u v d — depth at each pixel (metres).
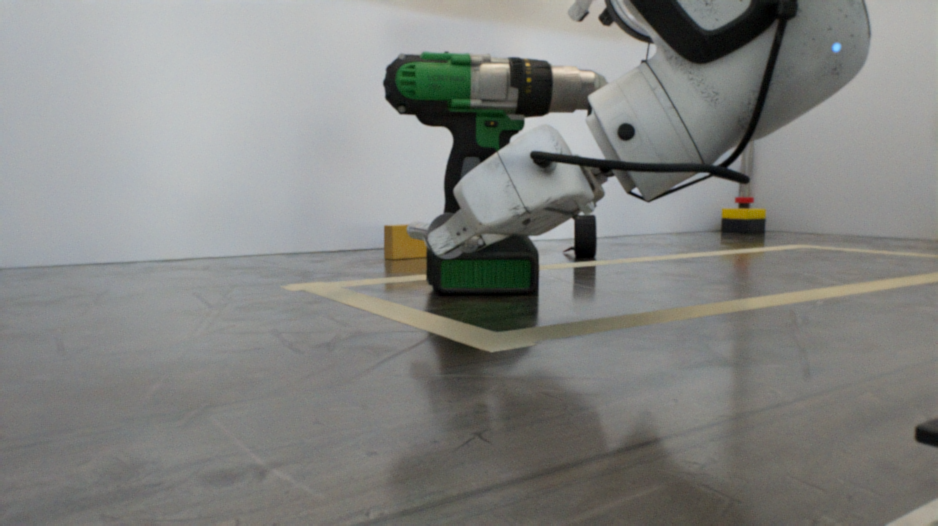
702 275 0.846
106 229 0.961
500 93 0.669
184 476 0.259
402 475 0.261
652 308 0.617
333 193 1.138
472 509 0.233
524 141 0.454
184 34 0.993
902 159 1.436
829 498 0.242
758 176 1.700
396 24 1.172
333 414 0.330
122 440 0.296
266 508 0.234
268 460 0.274
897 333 0.514
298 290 0.718
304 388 0.372
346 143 1.143
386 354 0.447
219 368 0.412
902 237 1.445
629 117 0.484
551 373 0.403
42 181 0.915
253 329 0.524
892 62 1.440
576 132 1.413
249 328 0.528
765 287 0.746
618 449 0.287
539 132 0.456
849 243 1.325
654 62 0.494
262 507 0.234
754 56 0.458
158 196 0.994
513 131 0.694
